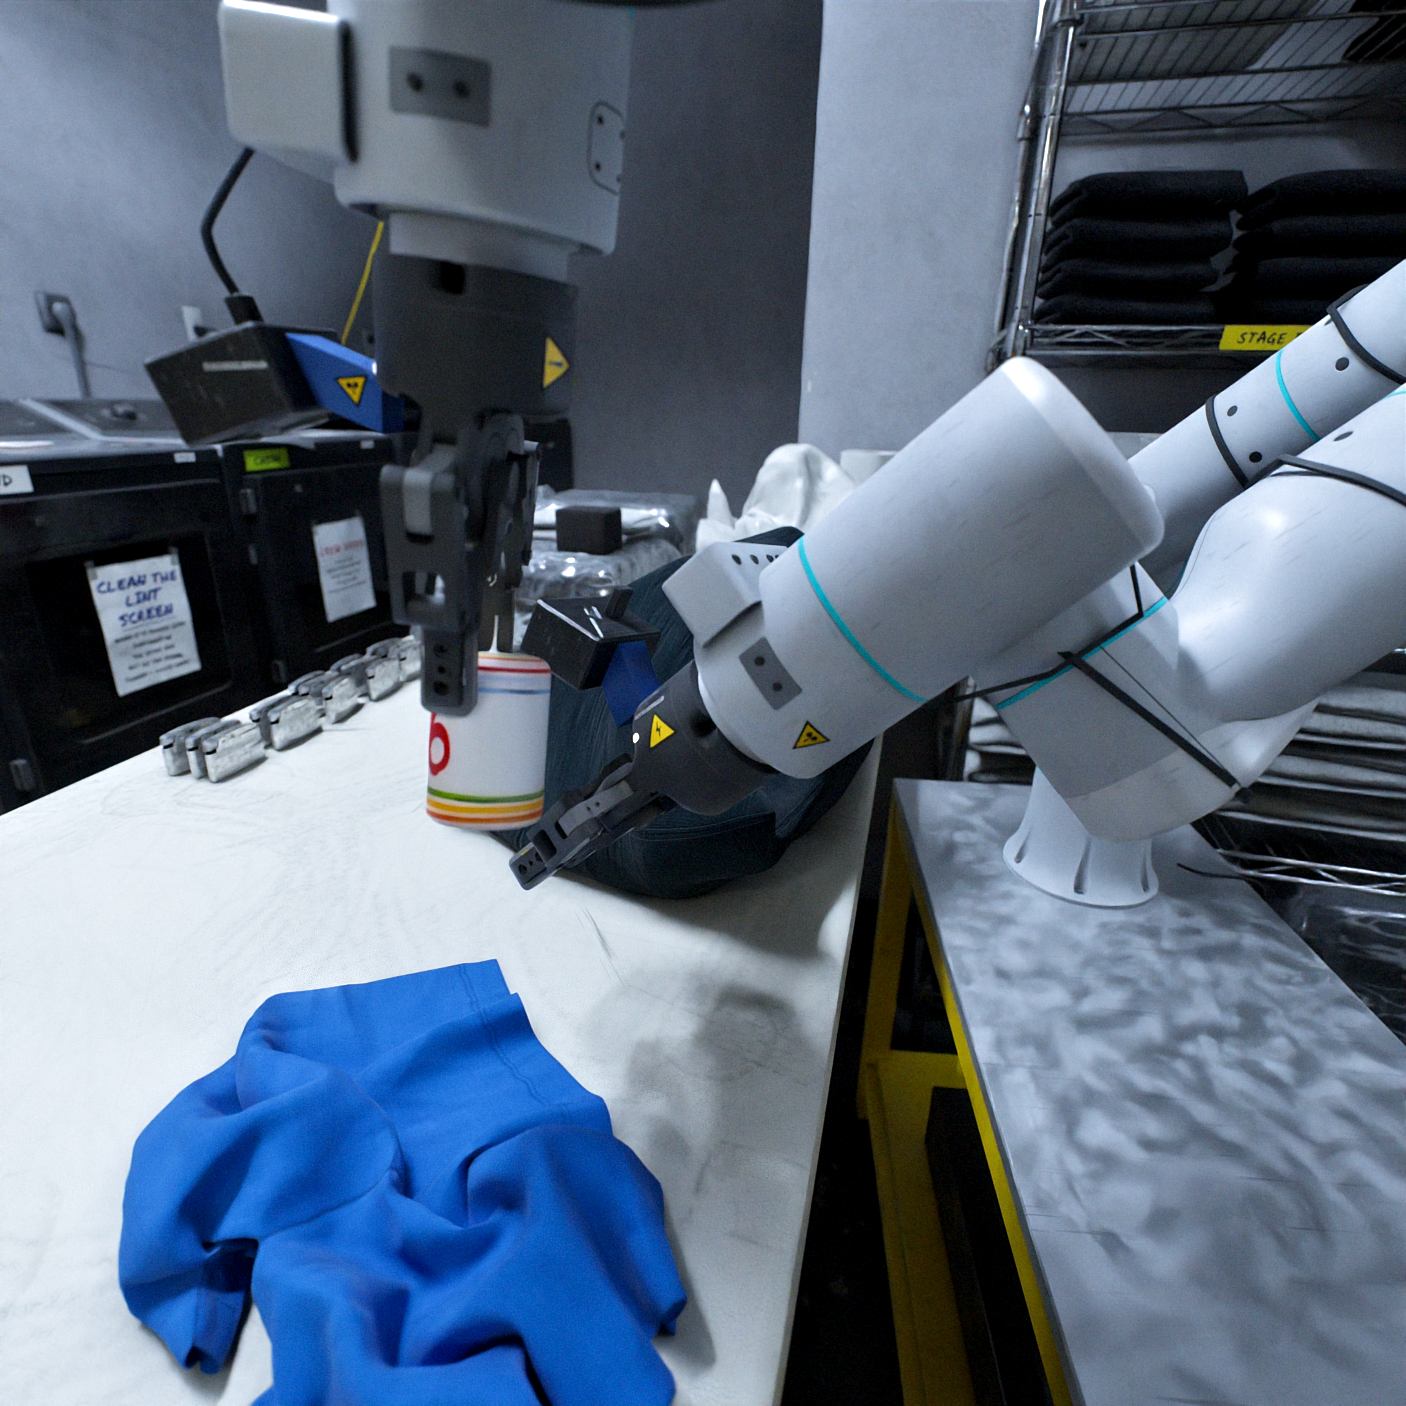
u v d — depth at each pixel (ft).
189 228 9.000
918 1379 2.757
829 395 5.020
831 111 4.510
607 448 12.737
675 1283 1.036
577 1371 0.942
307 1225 1.140
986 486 0.987
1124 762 1.237
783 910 1.994
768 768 1.320
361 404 1.009
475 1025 1.516
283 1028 1.492
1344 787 3.904
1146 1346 1.447
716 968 1.786
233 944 1.827
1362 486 1.182
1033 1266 1.620
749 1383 1.033
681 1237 1.211
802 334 11.429
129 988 1.687
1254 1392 1.383
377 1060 1.444
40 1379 1.020
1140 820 1.250
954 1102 3.401
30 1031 1.569
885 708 1.160
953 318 4.699
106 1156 1.318
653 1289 1.042
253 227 9.820
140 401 7.870
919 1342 2.830
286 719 2.822
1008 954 2.475
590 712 2.099
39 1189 1.261
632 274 11.752
